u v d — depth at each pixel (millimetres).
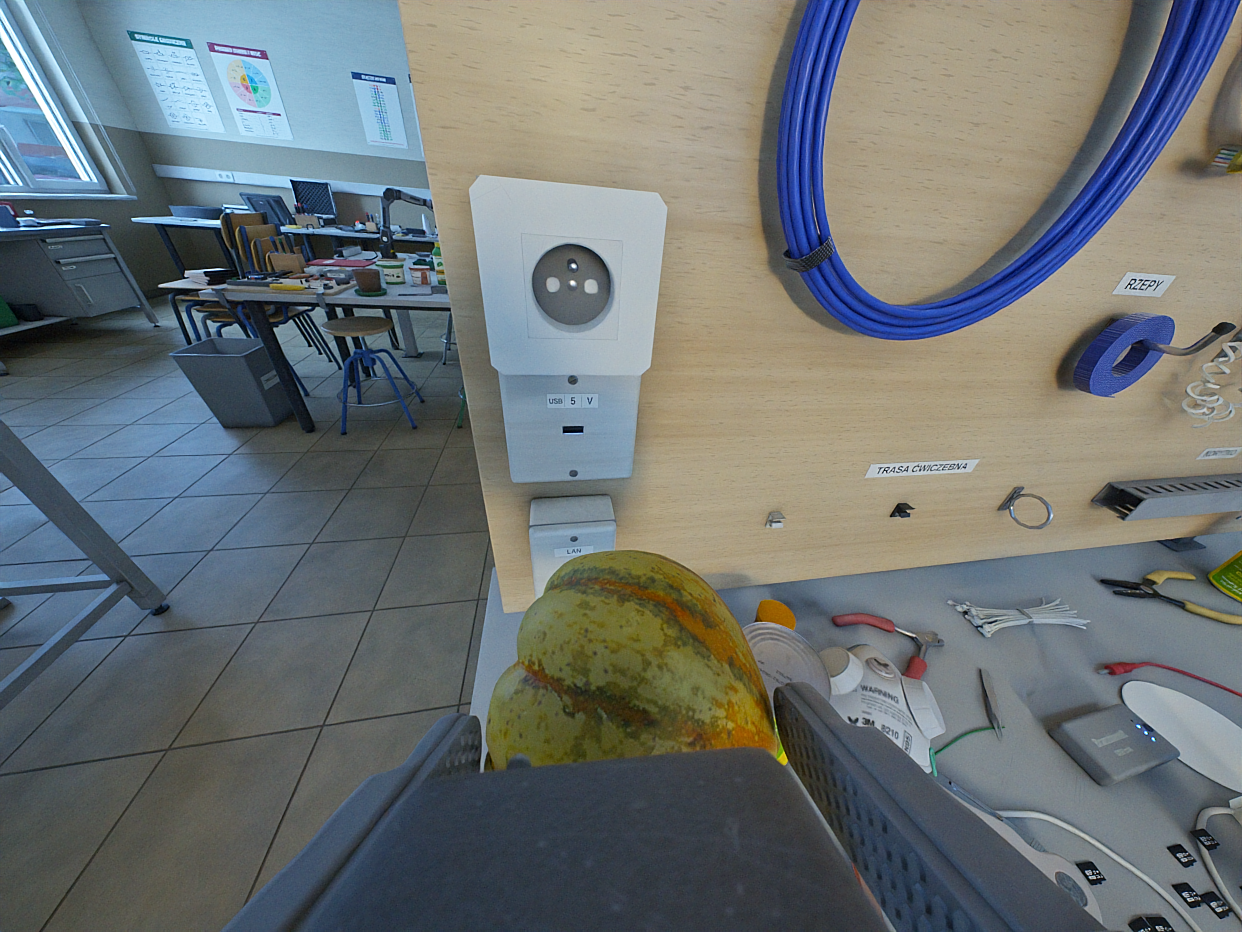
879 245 246
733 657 108
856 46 189
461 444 2090
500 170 190
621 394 224
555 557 289
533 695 97
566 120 185
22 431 1885
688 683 95
